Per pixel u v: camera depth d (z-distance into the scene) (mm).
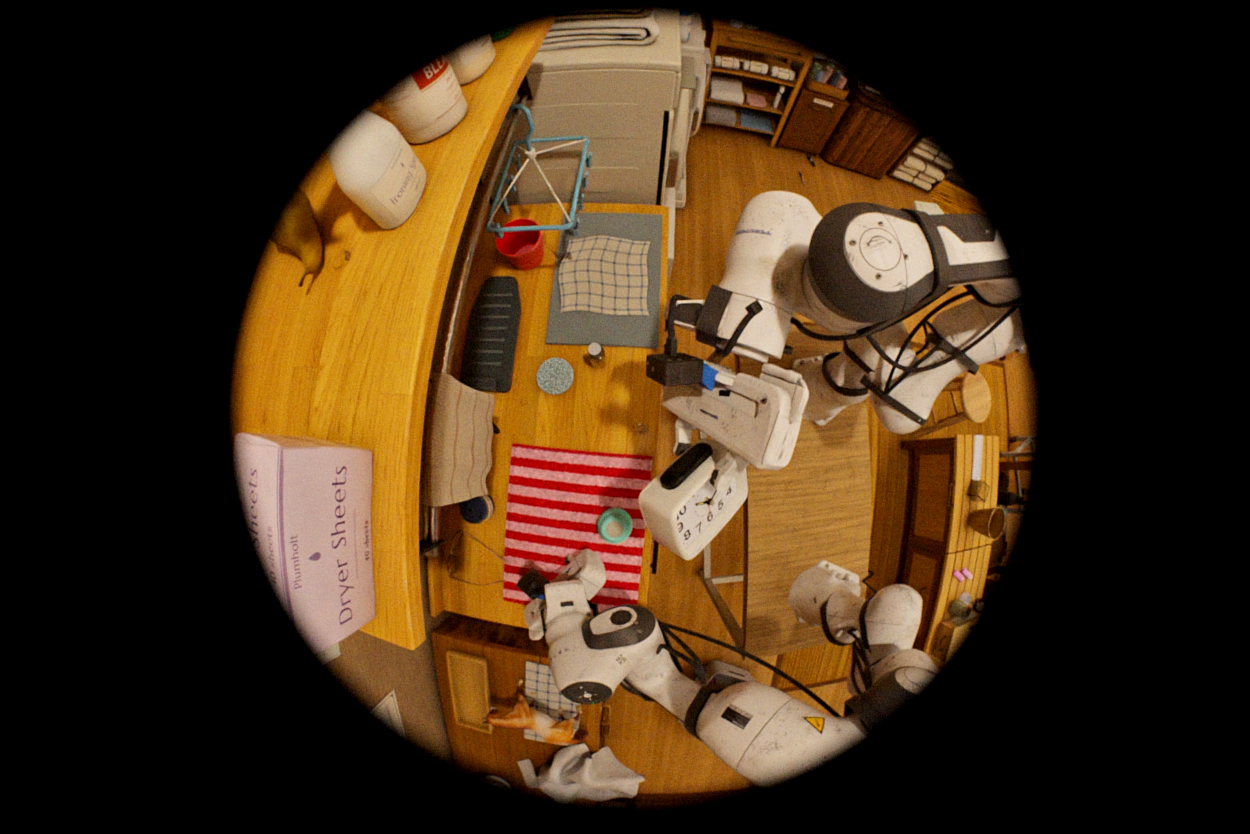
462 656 613
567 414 748
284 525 125
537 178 754
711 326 333
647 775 1349
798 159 1796
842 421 852
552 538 713
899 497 1546
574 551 710
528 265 756
